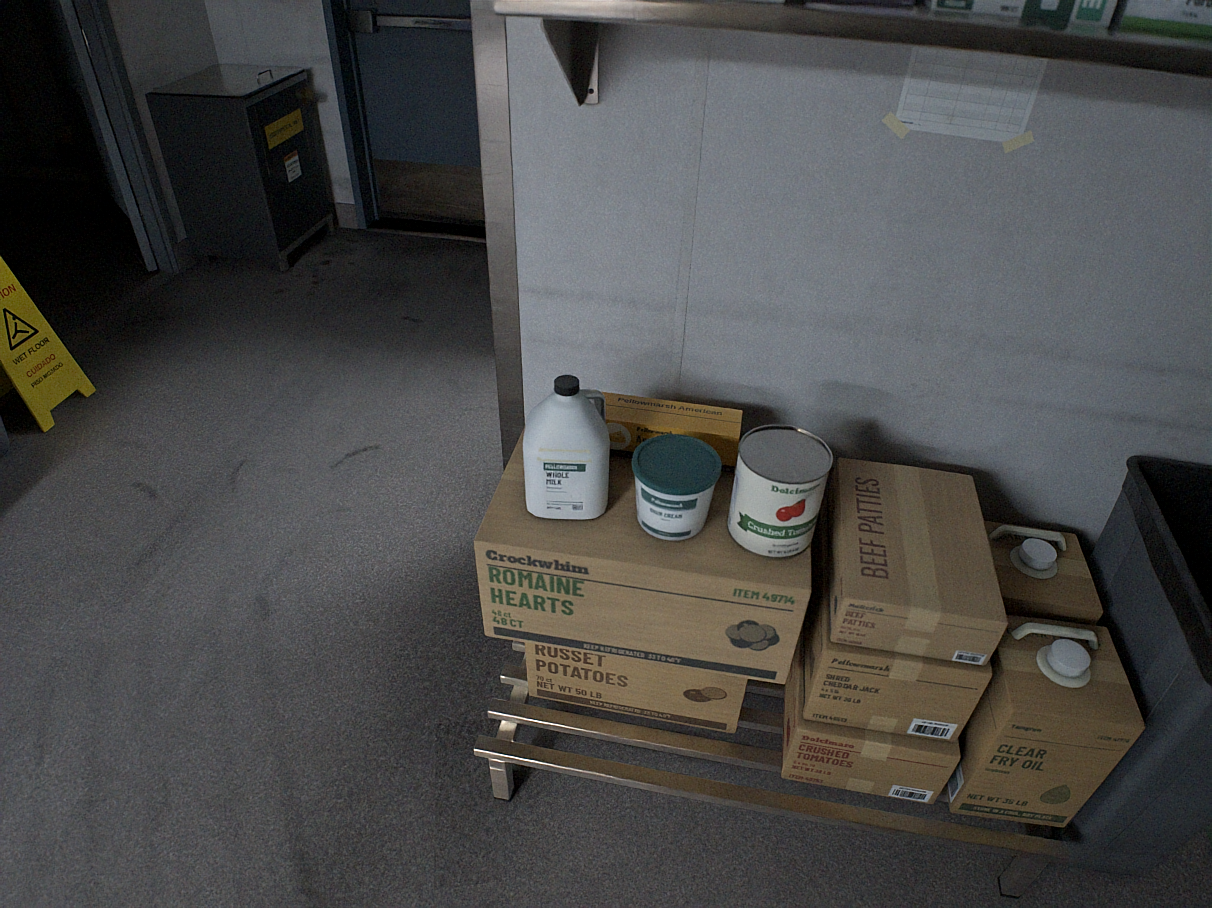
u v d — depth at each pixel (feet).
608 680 5.459
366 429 9.348
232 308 11.586
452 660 6.809
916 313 5.055
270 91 11.374
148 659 6.698
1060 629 4.717
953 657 4.463
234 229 12.162
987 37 3.206
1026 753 4.607
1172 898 5.307
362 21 12.003
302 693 6.497
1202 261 4.482
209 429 9.272
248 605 7.209
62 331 10.988
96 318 11.292
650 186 4.892
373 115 13.205
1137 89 4.022
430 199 13.958
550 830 5.663
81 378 9.636
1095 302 4.768
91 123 11.421
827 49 4.223
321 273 12.536
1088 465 5.480
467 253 13.222
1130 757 4.736
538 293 5.513
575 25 4.190
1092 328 4.873
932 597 4.352
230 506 8.243
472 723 6.334
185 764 5.953
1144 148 4.188
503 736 5.618
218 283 12.209
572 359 5.796
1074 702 4.435
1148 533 4.864
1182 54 3.086
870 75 4.259
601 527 4.702
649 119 4.642
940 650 4.447
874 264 4.913
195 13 11.855
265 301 11.772
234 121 11.044
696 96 4.504
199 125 11.181
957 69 4.145
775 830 5.700
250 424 9.368
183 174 11.729
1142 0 3.278
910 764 4.937
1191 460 5.288
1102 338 4.898
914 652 4.498
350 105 12.740
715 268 5.142
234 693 6.470
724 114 4.541
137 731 6.153
